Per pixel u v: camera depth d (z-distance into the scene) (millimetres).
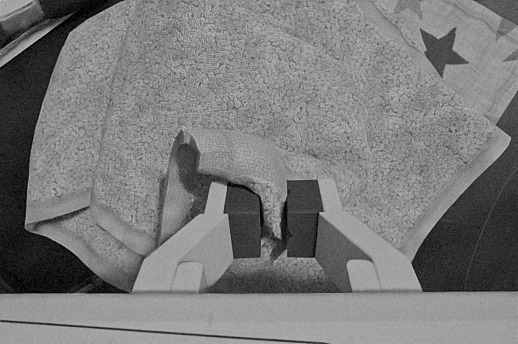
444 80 177
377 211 172
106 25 169
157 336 53
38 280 204
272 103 143
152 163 153
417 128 164
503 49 174
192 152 107
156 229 156
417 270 185
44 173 168
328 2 155
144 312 57
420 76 162
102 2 191
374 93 167
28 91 198
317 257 97
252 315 56
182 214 127
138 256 172
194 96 146
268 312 56
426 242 184
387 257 74
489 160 157
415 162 168
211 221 87
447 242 183
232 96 143
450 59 177
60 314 57
